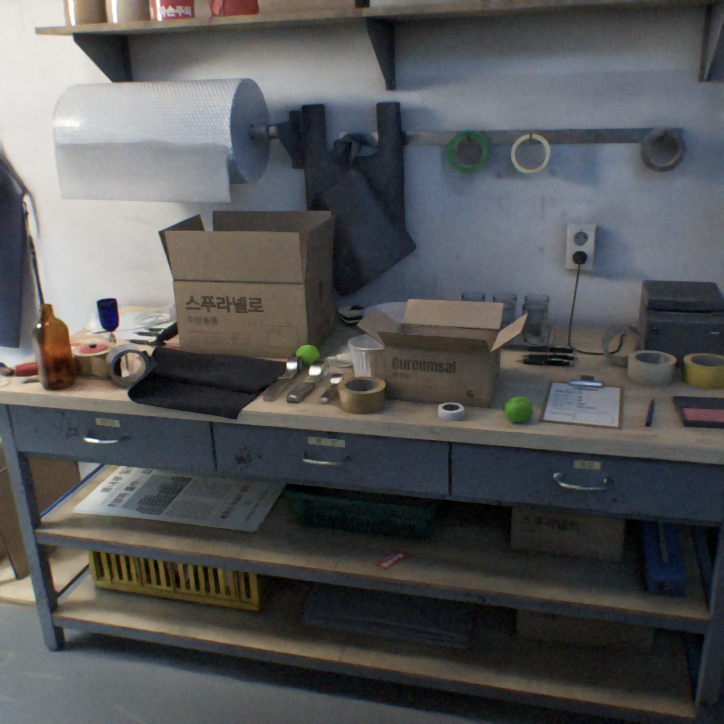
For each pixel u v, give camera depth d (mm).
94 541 2062
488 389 1713
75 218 2556
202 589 2203
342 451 1772
